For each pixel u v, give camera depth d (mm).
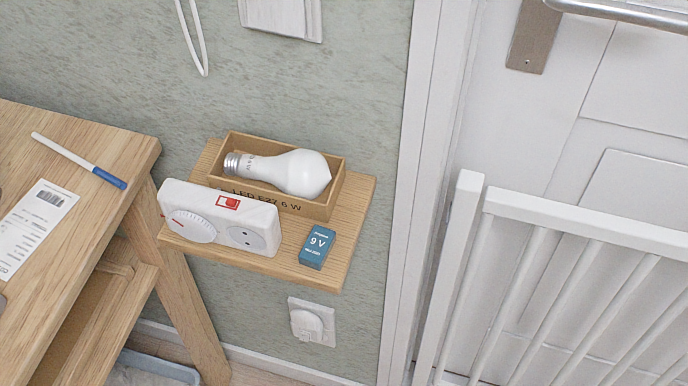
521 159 848
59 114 848
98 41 746
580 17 657
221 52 699
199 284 1228
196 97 775
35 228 754
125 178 793
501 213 829
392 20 597
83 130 833
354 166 791
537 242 862
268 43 668
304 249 719
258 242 705
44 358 907
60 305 706
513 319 1208
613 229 791
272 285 1135
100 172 783
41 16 740
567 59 702
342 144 764
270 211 683
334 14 612
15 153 814
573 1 575
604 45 675
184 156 886
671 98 703
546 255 1014
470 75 728
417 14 577
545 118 779
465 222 861
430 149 716
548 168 846
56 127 836
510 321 1218
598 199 869
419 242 874
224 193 696
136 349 1515
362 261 973
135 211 870
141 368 1440
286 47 664
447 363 1442
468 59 708
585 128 782
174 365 1375
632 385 1263
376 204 842
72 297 723
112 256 1009
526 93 756
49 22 745
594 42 675
